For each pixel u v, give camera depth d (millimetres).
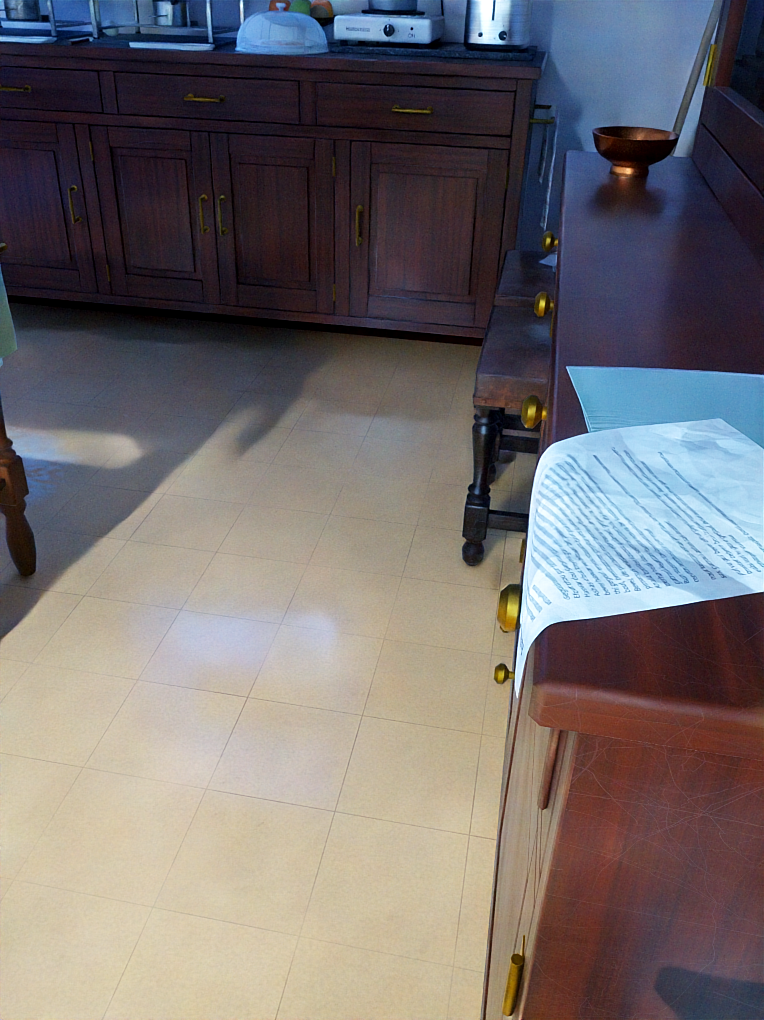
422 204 2441
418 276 2548
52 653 1600
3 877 1209
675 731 323
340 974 1104
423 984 1096
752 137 885
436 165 2378
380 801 1335
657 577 381
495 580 1825
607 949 415
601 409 520
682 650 341
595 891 395
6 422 2386
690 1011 427
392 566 1859
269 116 2395
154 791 1340
